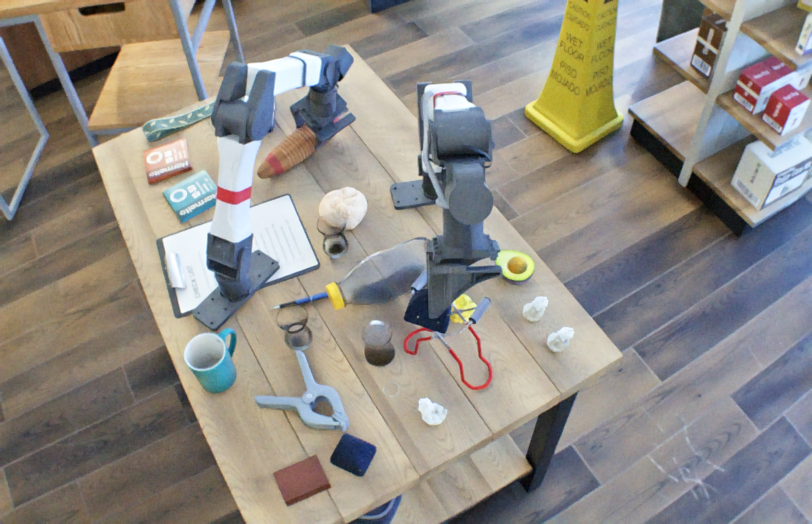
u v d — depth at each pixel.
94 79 3.187
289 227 1.521
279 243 1.495
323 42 3.248
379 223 1.524
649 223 2.521
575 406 2.101
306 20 3.370
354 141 1.680
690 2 2.869
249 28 3.355
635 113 2.695
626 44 3.181
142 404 2.149
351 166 1.630
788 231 2.476
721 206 2.482
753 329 2.229
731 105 2.217
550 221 2.541
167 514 1.928
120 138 1.731
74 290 2.429
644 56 3.123
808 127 2.151
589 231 2.507
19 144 2.937
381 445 1.220
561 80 2.655
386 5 3.383
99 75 3.204
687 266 2.398
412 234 1.502
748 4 1.949
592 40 2.428
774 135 2.127
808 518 1.822
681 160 2.567
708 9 2.339
